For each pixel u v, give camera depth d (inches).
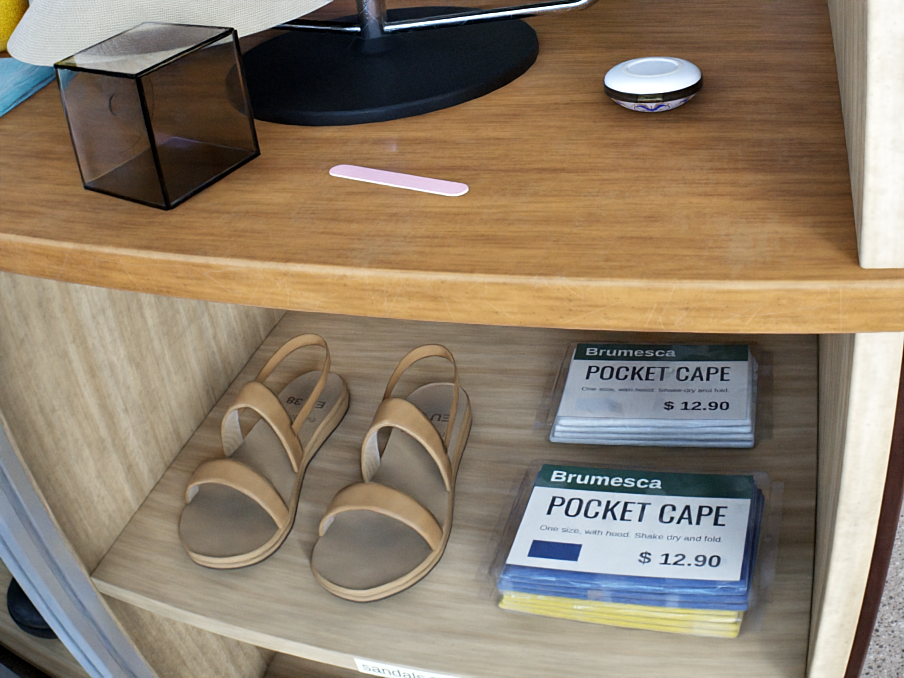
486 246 17.92
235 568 26.23
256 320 38.40
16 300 24.55
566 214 18.83
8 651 35.02
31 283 25.32
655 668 22.57
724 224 17.93
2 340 23.69
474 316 17.25
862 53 15.80
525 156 21.41
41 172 22.45
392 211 19.48
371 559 26.47
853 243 16.82
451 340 38.27
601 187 19.75
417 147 22.31
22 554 17.29
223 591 25.56
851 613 18.95
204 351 34.44
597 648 23.48
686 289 16.26
